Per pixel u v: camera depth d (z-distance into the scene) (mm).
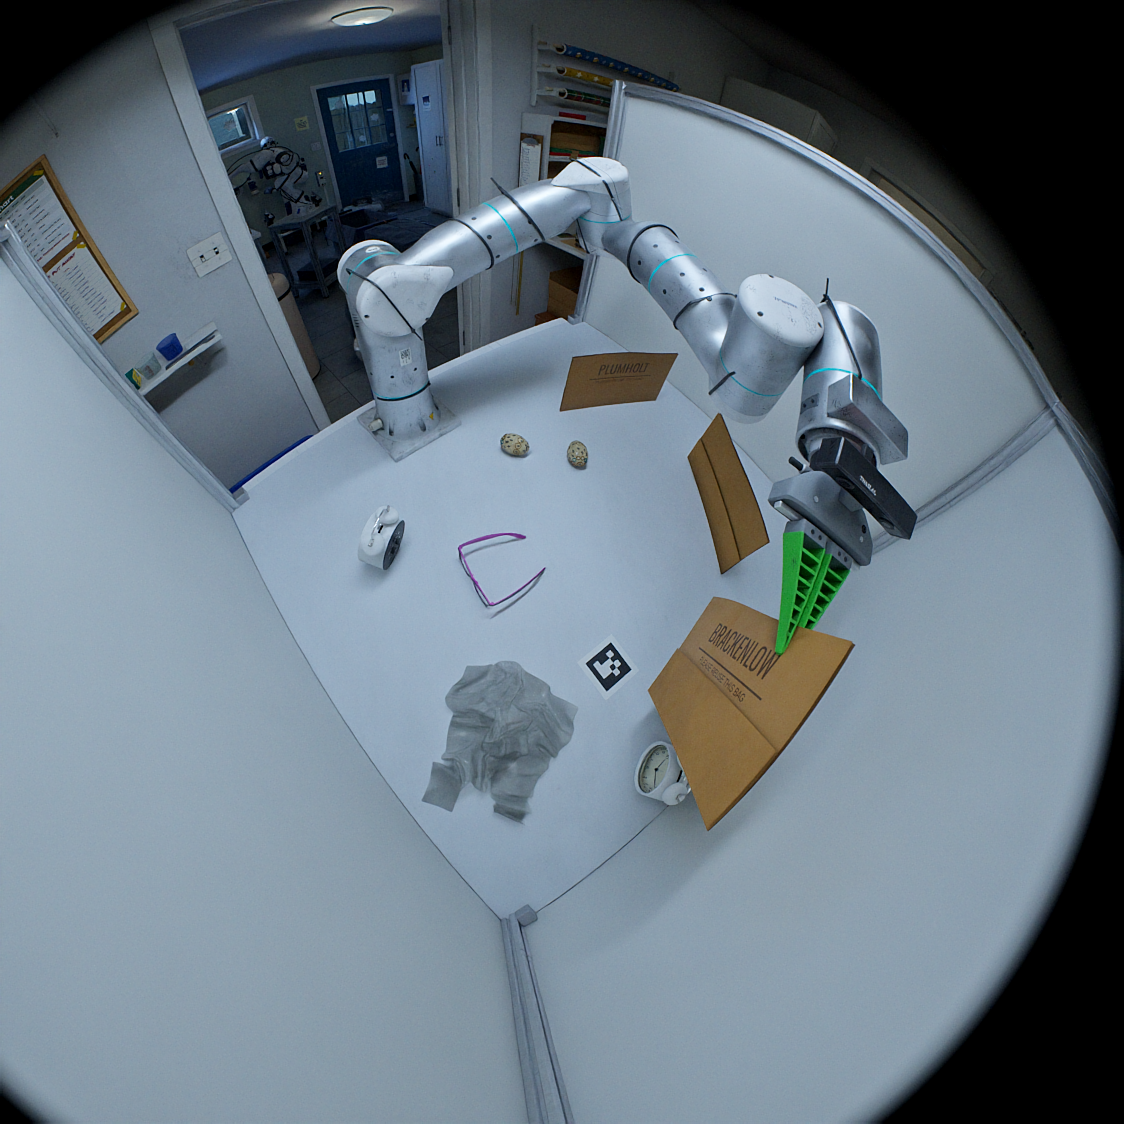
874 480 166
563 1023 246
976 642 150
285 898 205
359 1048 122
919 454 333
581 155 704
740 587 697
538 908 541
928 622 265
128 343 683
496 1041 210
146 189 321
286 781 336
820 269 298
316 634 704
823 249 257
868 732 280
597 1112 100
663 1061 127
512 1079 160
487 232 372
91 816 112
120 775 150
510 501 769
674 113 215
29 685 113
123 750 165
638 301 754
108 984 52
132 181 270
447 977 270
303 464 823
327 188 2552
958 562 233
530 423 830
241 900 168
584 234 416
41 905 52
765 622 308
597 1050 181
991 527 159
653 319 762
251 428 1310
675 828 500
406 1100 94
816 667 201
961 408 182
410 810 607
